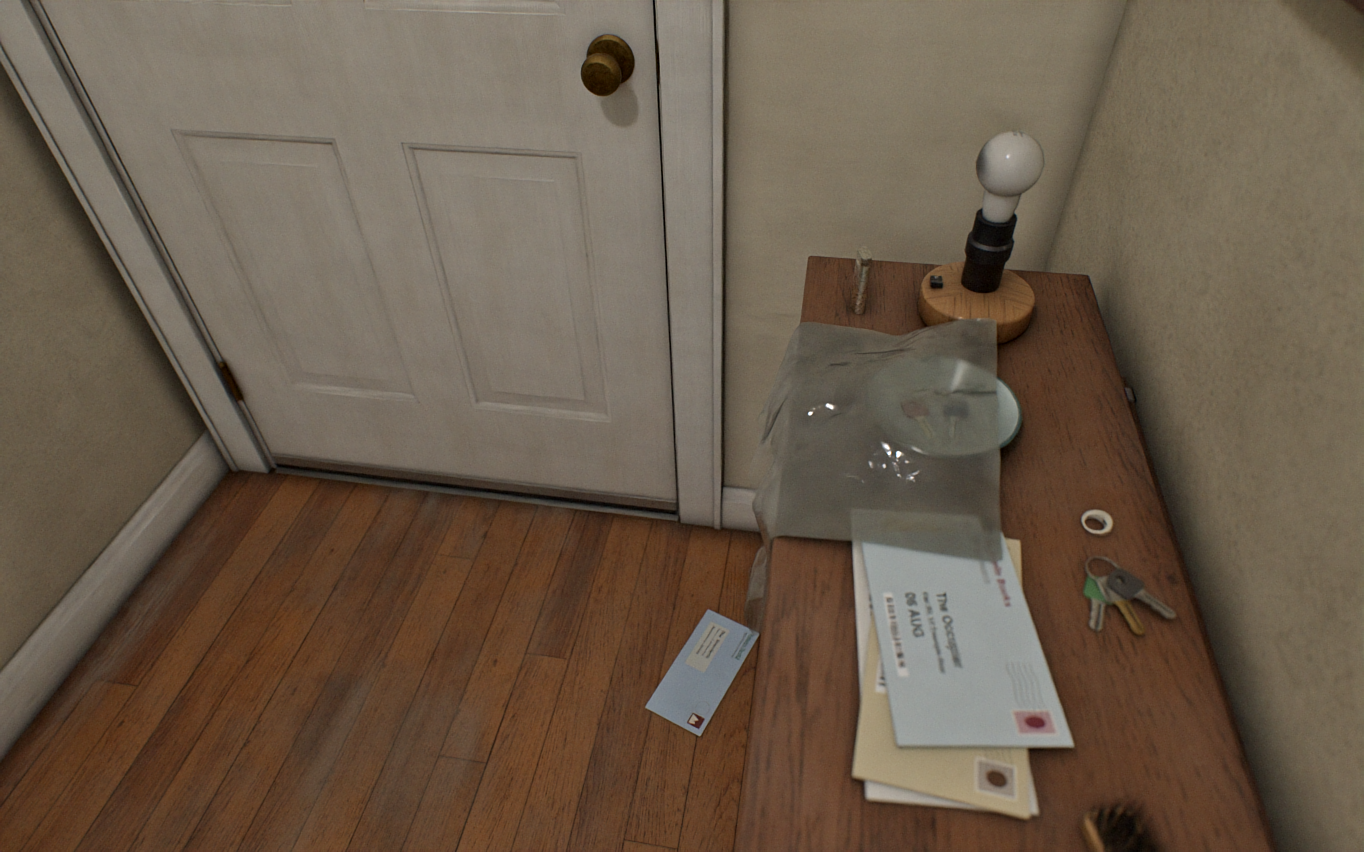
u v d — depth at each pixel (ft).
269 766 4.499
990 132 3.634
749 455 5.216
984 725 1.821
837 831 1.692
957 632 1.993
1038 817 1.702
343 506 5.866
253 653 5.014
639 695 4.754
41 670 4.751
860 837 1.682
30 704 4.701
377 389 5.438
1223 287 2.225
